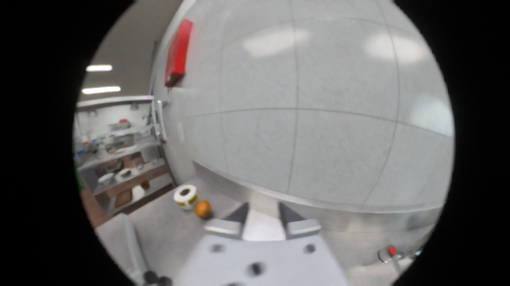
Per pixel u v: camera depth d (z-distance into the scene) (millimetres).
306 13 78
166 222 142
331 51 94
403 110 58
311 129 148
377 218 92
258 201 228
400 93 54
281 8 88
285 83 145
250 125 199
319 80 120
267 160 204
